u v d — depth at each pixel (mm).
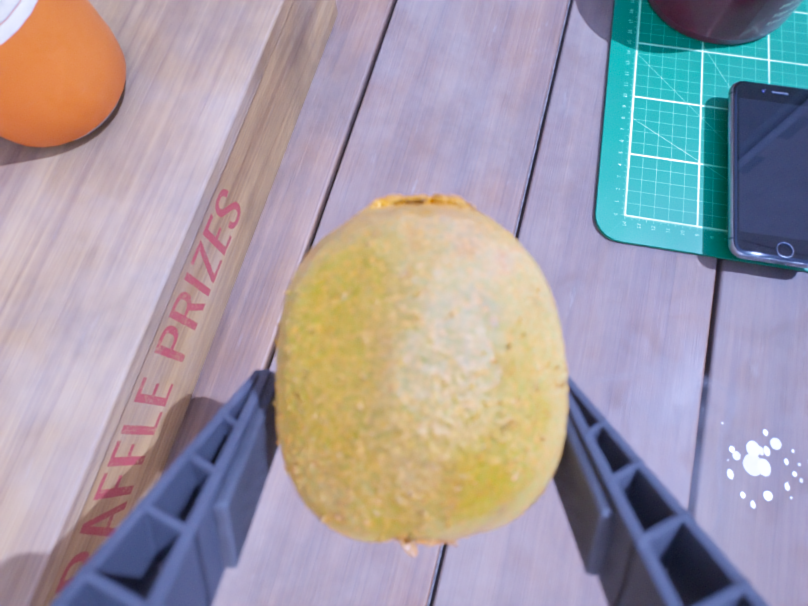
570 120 383
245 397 88
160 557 66
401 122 386
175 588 55
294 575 302
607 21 408
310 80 378
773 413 322
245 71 281
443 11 414
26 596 211
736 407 323
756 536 303
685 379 329
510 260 73
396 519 69
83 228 257
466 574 300
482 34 407
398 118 387
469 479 66
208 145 268
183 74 281
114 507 264
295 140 383
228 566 70
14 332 242
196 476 73
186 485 72
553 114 385
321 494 70
